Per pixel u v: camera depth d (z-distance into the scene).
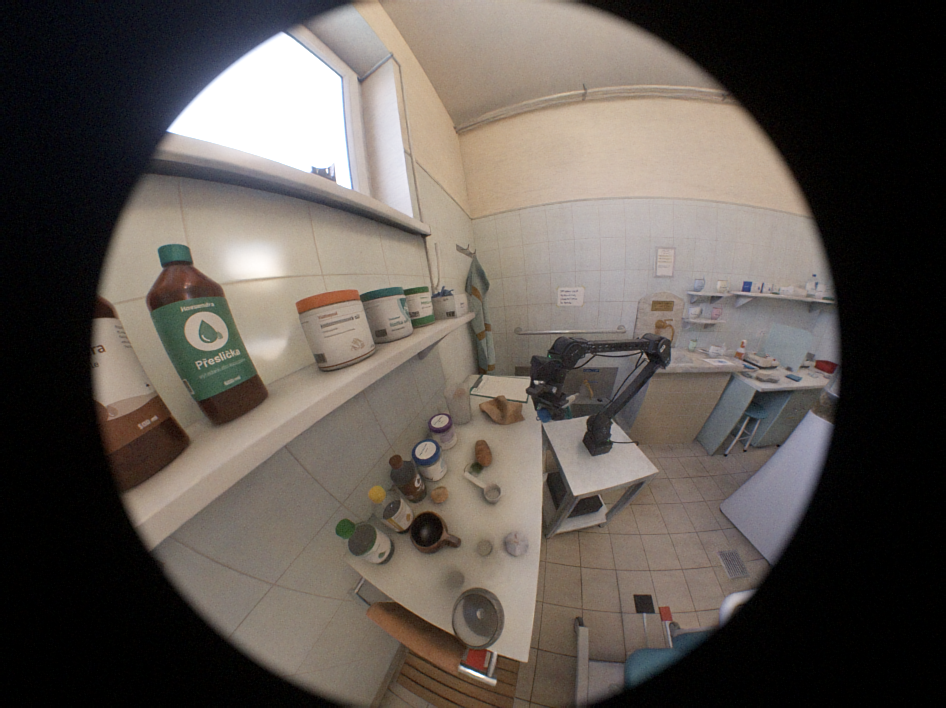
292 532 0.178
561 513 0.548
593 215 0.892
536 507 0.335
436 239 0.700
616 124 0.538
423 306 0.414
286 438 0.100
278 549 0.146
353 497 0.316
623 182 0.714
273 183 0.150
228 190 0.103
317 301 0.169
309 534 0.203
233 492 0.122
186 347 0.068
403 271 0.512
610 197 0.792
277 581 0.120
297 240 0.219
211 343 0.086
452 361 0.880
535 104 0.638
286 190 0.177
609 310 1.114
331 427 0.296
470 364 1.154
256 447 0.079
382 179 0.495
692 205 0.571
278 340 0.211
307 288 0.251
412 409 0.564
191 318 0.069
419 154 0.513
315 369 0.224
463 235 1.027
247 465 0.070
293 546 0.169
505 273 1.295
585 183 0.814
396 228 0.461
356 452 0.346
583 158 0.737
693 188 0.519
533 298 1.300
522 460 0.474
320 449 0.267
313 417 0.125
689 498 0.578
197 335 0.075
